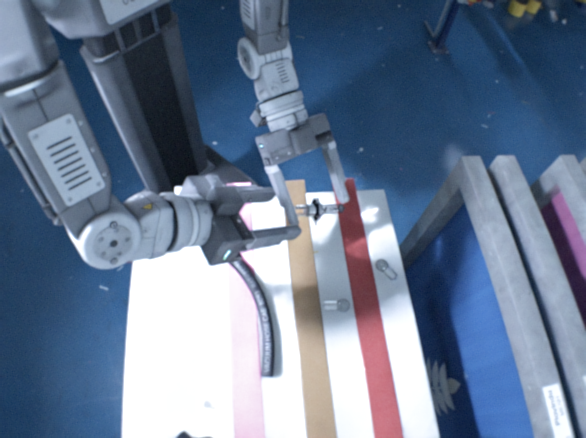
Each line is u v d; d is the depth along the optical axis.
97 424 1.196
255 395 0.564
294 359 0.595
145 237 0.385
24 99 0.247
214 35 2.279
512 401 0.566
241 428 0.538
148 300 0.626
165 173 1.257
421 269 0.933
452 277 0.774
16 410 1.182
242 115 1.945
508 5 2.807
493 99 2.160
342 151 1.866
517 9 2.674
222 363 0.585
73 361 1.295
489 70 2.305
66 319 1.370
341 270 0.677
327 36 2.340
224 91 2.027
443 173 1.842
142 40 0.854
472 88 2.193
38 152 0.275
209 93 2.014
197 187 0.462
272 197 0.583
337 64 2.202
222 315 0.623
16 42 0.228
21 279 1.431
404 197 1.754
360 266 0.683
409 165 1.851
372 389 0.578
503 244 0.561
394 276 0.661
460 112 2.074
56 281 1.442
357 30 2.398
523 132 2.041
